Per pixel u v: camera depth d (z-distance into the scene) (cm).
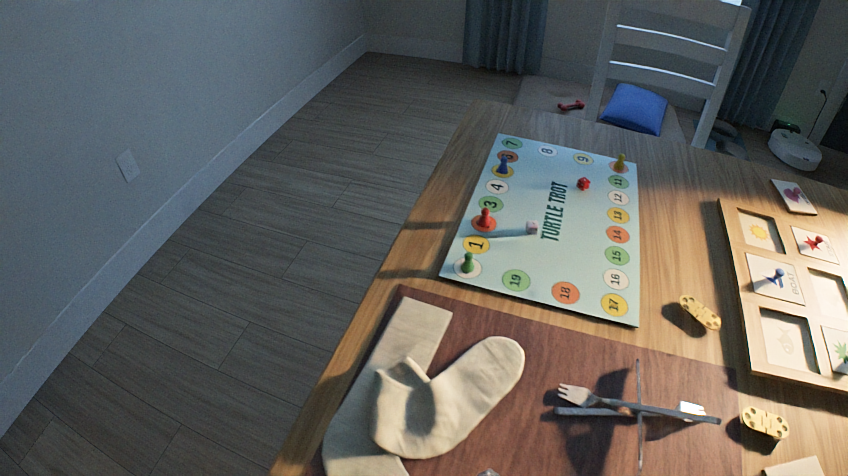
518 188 68.2
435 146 209.4
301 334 135.9
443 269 56.6
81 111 116.3
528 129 81.4
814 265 54.3
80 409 112.5
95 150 125.3
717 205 65.9
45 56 99.0
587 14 231.3
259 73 198.7
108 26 116.1
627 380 44.8
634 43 113.2
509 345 48.4
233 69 180.6
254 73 195.2
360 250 161.7
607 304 52.1
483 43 260.1
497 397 44.0
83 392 116.8
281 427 113.6
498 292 54.1
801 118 216.0
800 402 40.6
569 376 45.6
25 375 110.4
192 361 127.5
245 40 182.1
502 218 63.3
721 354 46.3
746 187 69.5
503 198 66.5
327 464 39.0
